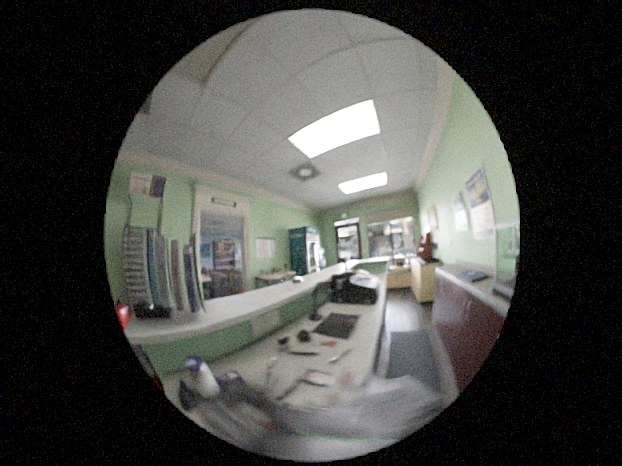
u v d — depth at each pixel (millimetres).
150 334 123
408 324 1603
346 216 4724
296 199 3792
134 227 686
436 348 825
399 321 1789
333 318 802
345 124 1349
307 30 268
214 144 1293
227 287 5133
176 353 214
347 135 1544
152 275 199
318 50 461
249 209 2684
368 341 499
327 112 1171
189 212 1573
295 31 270
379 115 1131
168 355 178
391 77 601
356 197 3923
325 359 429
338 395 228
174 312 315
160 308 248
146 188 727
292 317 847
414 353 953
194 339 311
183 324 265
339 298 1070
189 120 756
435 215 1984
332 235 5038
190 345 285
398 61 399
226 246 5932
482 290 370
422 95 648
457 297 717
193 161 1416
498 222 334
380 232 4117
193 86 423
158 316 216
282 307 787
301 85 817
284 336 522
